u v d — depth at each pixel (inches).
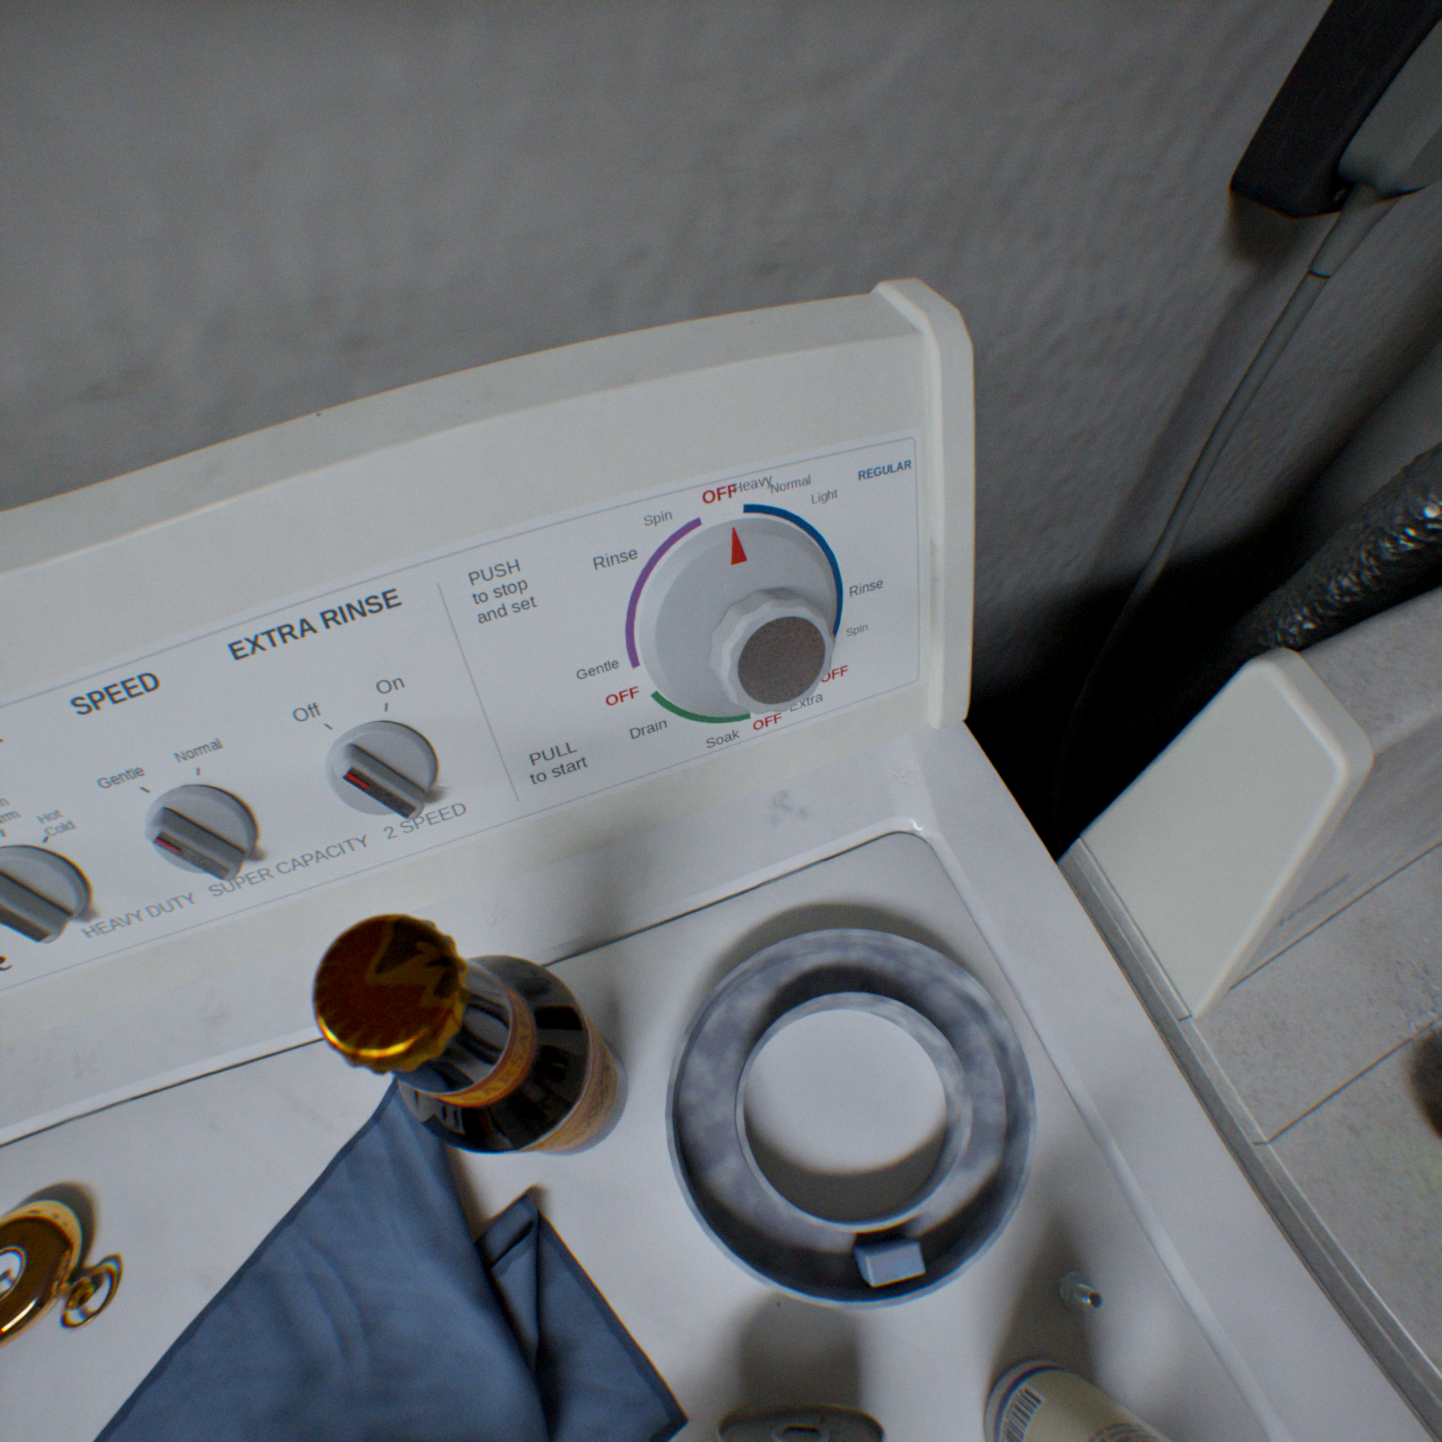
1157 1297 10.57
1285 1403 9.85
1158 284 17.86
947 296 16.03
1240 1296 10.57
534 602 12.36
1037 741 46.67
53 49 7.71
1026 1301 10.61
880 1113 12.50
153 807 11.30
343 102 9.02
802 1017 13.46
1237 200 16.35
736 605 12.26
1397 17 12.52
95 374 10.39
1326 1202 11.15
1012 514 24.52
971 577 15.05
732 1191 11.63
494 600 12.09
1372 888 14.58
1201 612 40.46
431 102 9.44
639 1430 9.63
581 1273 10.91
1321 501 32.51
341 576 10.98
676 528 12.61
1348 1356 10.16
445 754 13.15
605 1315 10.55
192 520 9.69
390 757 12.46
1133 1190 11.65
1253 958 13.42
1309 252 18.88
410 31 8.69
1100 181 14.60
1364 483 30.23
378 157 9.75
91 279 9.41
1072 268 16.47
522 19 9.03
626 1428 9.64
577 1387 9.91
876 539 14.14
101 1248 10.76
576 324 13.50
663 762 14.98
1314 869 11.54
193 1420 9.55
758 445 12.38
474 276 11.93
